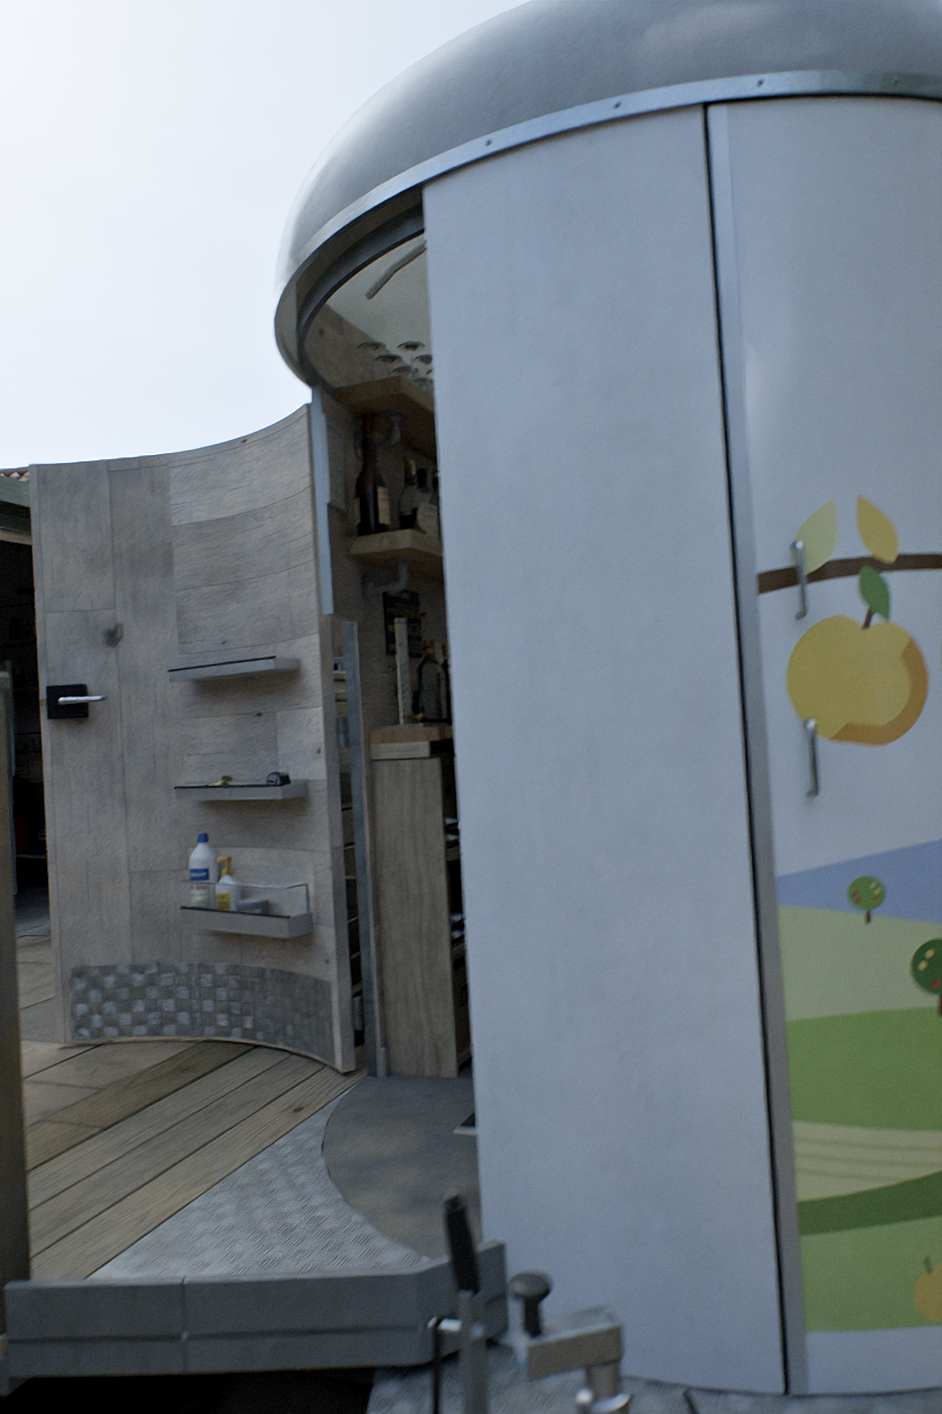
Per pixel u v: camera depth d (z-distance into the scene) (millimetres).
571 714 1508
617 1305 1482
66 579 3036
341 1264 1673
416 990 2580
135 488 3034
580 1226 1505
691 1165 1448
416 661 2936
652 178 1472
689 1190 1449
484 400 1570
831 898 1426
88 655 3034
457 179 1591
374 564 2693
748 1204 1431
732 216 1450
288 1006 2799
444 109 1602
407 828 2589
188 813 2984
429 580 3032
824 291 1446
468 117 1574
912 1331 1415
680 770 1456
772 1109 1427
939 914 1436
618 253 1484
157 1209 1913
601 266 1492
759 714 1435
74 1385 1891
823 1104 1421
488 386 1566
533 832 1535
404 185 1639
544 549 1524
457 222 1592
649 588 1469
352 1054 2603
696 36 1461
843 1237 1416
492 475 1564
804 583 1400
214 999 2950
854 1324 1413
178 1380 2015
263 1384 2088
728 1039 1438
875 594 1439
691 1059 1449
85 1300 1512
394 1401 1455
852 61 1452
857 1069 1421
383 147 1680
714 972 1443
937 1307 1418
